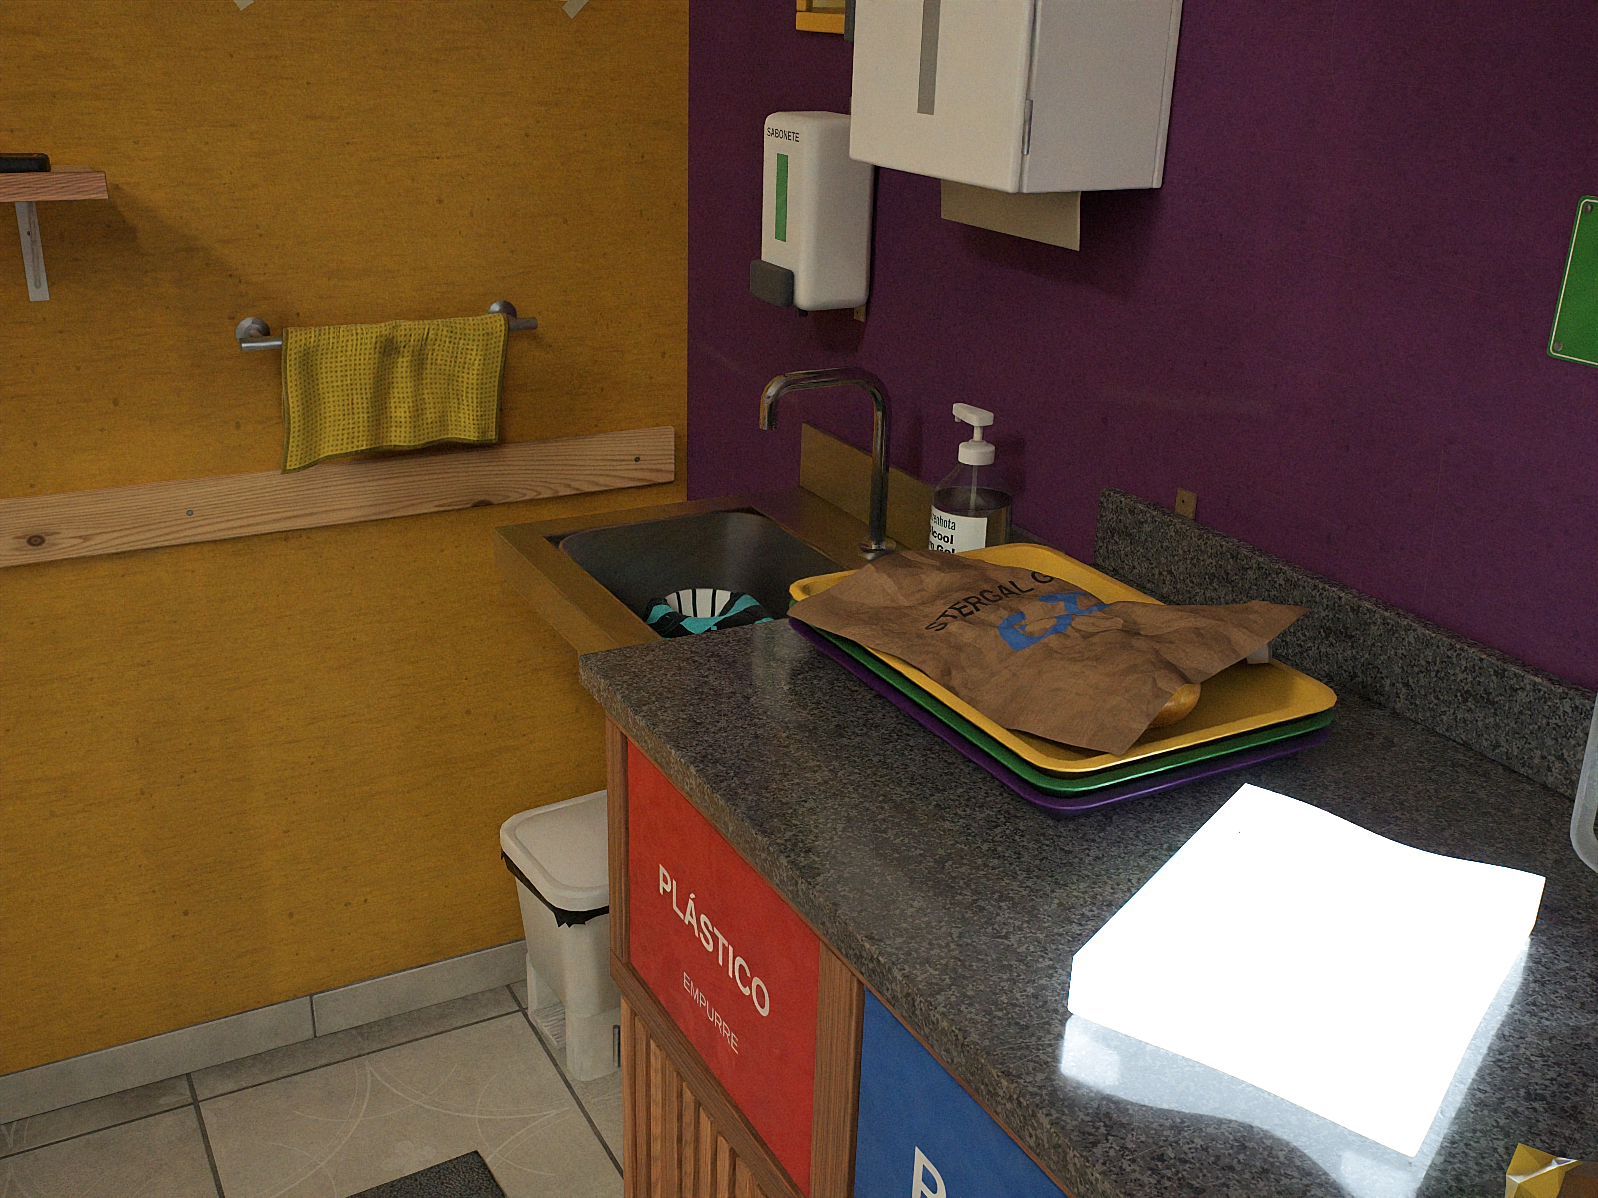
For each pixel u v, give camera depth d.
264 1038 2.179
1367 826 0.959
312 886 2.141
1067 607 1.090
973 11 1.201
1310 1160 0.680
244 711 2.007
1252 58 1.163
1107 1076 0.729
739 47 1.869
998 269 1.482
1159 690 0.959
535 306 2.009
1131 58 1.207
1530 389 1.001
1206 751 0.971
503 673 2.171
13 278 1.708
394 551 2.031
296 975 2.177
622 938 1.232
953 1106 0.813
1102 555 1.380
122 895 2.013
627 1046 1.262
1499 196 0.999
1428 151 1.041
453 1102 2.103
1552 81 0.955
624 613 1.484
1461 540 1.066
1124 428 1.357
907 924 0.843
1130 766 0.949
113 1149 1.999
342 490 1.955
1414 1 1.032
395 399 1.889
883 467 1.616
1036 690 1.003
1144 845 0.930
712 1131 1.126
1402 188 1.063
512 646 2.163
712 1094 1.109
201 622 1.940
